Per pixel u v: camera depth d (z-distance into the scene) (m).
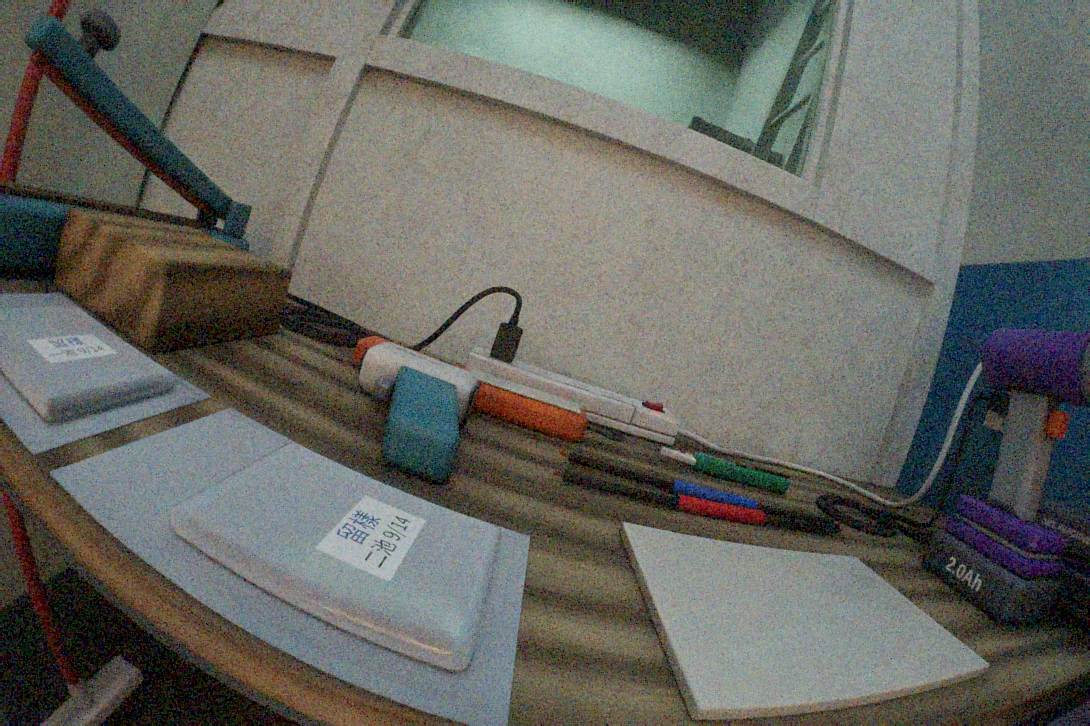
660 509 0.325
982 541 0.264
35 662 0.221
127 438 0.134
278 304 0.370
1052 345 0.264
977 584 0.244
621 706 0.122
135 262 0.210
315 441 0.231
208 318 0.270
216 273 0.268
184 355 0.240
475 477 0.277
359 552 0.142
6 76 0.207
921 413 0.662
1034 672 0.142
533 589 0.181
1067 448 0.368
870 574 0.265
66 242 0.201
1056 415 0.254
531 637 0.148
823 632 0.182
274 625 0.099
